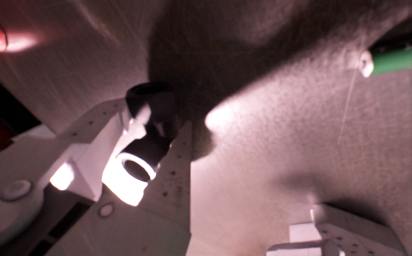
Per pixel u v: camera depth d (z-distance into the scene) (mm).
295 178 118
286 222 152
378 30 63
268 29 74
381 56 59
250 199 150
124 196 256
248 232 187
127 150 89
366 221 115
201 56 91
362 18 62
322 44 71
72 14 104
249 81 90
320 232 118
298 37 72
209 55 90
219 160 134
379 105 76
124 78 120
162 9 85
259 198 145
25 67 153
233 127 111
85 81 136
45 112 189
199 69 96
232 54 85
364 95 76
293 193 127
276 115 96
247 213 165
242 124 108
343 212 118
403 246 120
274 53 79
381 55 59
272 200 141
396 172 91
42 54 135
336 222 111
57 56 130
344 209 119
